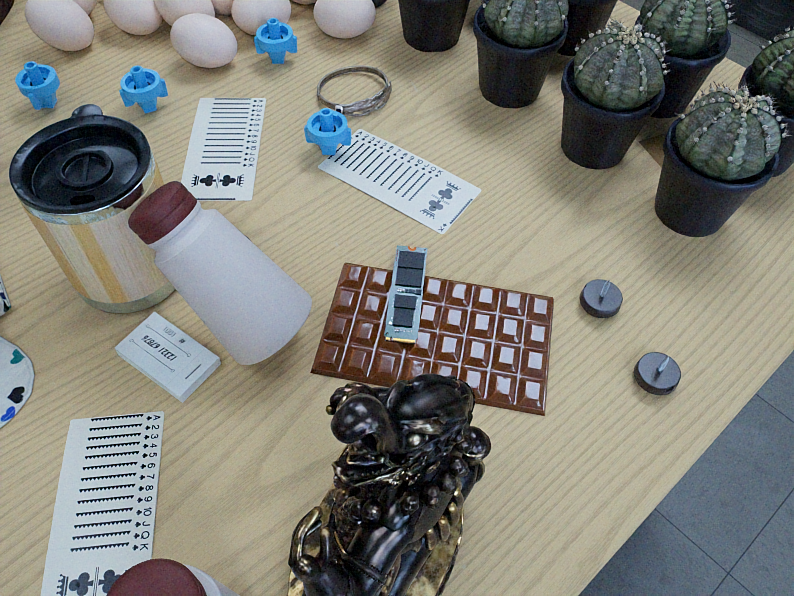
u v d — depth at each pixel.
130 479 0.410
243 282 0.408
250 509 0.403
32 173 0.420
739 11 1.883
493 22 0.549
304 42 0.653
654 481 0.417
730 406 0.446
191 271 0.398
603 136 0.529
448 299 0.482
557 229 0.528
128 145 0.435
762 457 1.195
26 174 0.413
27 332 0.468
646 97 0.504
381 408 0.234
